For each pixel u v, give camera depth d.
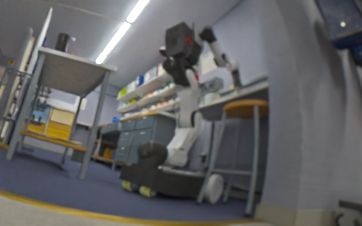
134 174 1.087
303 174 0.336
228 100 1.247
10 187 0.626
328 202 0.269
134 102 4.437
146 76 3.793
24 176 0.886
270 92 0.622
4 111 2.262
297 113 0.437
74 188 0.882
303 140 0.381
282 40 0.573
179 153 1.082
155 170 1.002
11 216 0.382
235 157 0.879
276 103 0.570
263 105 0.685
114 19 3.075
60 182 0.963
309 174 0.330
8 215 0.384
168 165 1.150
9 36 4.837
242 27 1.657
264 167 0.936
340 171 0.299
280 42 0.586
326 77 0.461
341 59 0.496
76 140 5.399
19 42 4.997
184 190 0.890
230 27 1.883
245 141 1.315
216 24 2.189
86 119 5.578
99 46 4.040
